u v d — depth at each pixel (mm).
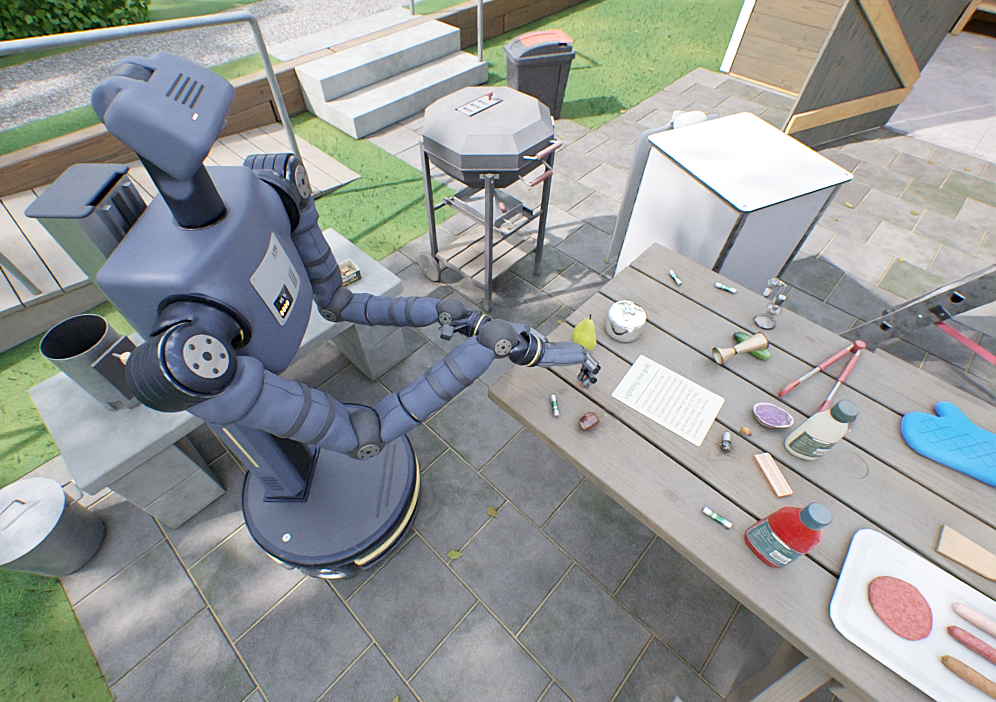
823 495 944
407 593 1507
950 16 2822
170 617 1463
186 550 1587
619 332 1157
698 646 1420
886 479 965
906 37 2796
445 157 1726
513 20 4484
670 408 1065
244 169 801
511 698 1341
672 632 1442
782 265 1683
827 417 899
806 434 941
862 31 2613
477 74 3708
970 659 771
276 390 719
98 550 1586
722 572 855
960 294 1594
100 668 1383
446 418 1902
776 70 3659
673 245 1637
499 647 1417
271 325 808
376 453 875
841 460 991
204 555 1580
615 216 2729
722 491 951
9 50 1628
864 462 988
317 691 1350
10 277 2145
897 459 993
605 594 1508
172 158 566
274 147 3146
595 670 1383
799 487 954
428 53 3642
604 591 1513
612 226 2671
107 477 1284
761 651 1412
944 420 1025
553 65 3132
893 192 2887
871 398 1092
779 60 3609
